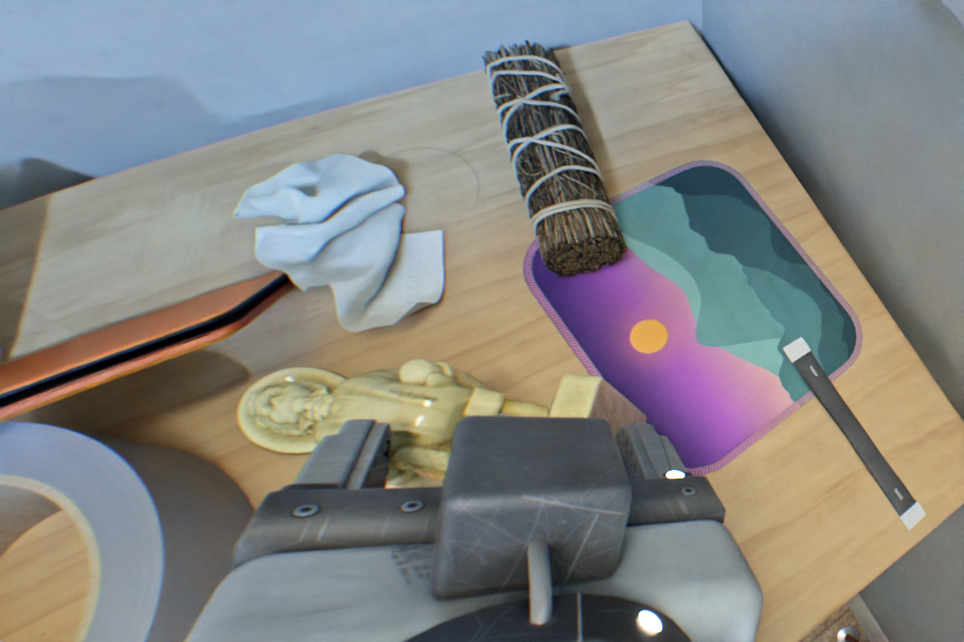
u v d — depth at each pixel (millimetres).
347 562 93
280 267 223
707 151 321
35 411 186
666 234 291
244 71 245
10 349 190
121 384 198
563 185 252
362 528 103
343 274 234
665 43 343
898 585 692
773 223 312
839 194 343
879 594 817
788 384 278
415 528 107
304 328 226
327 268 236
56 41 191
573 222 246
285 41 246
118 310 207
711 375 269
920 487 279
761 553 246
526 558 98
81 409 191
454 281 252
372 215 249
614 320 265
